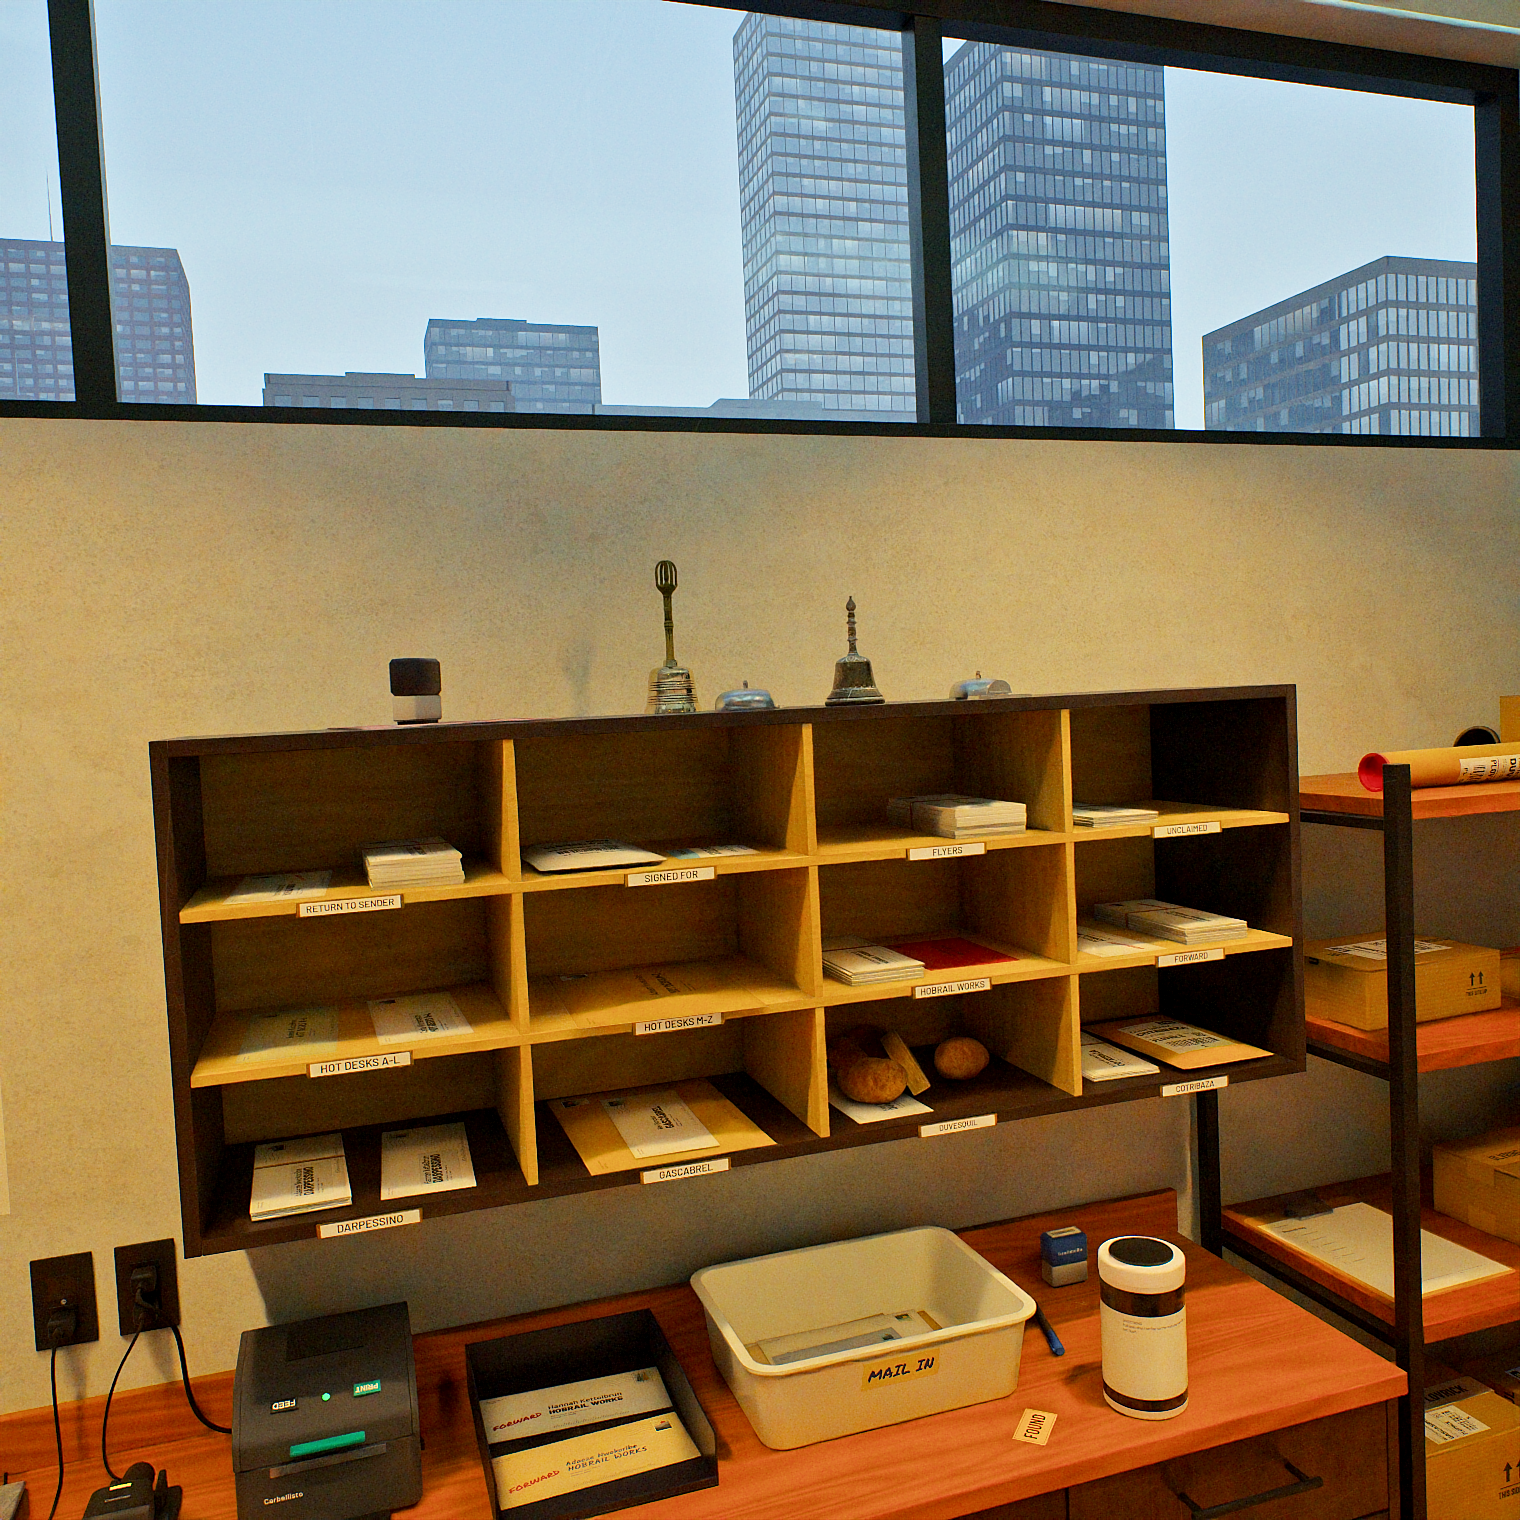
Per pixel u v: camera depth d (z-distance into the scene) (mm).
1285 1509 1640
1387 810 1703
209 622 1649
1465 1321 1753
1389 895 1708
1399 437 2398
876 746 1937
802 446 1897
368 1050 1429
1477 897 2338
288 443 1672
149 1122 1645
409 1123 1717
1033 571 2026
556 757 1784
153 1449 1630
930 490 1965
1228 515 2140
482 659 1760
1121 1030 1954
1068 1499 1538
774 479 1885
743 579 1875
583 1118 1698
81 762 1607
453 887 1441
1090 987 2070
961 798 1819
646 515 1826
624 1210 1848
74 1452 1611
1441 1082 2324
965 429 2113
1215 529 2132
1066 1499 1542
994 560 2004
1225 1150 2178
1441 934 2314
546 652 1787
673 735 1836
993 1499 1483
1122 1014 2090
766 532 1884
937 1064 1769
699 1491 1492
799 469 1897
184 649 1640
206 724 1651
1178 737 2021
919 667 1969
